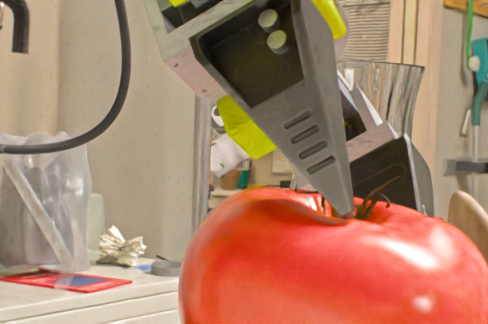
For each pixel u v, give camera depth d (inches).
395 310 9.18
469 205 15.36
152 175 66.59
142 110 67.24
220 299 9.75
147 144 66.97
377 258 9.37
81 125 70.09
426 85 124.21
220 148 99.54
